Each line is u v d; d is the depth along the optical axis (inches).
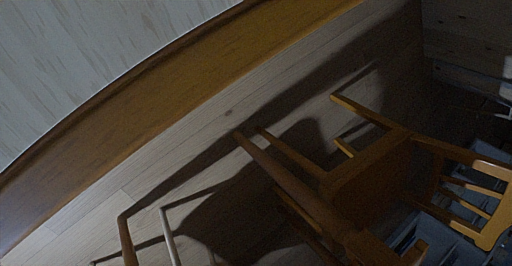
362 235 21.25
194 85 2.88
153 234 40.64
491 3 36.69
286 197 46.78
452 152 28.17
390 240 105.08
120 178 33.92
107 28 2.18
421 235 111.83
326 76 45.13
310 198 26.37
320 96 46.39
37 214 2.48
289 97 42.89
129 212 36.73
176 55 2.65
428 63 59.20
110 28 2.19
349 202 30.83
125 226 34.35
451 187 107.77
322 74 44.46
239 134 39.08
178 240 43.91
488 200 96.26
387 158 31.37
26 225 2.44
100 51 2.23
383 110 59.20
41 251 31.35
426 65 60.14
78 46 2.11
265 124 42.73
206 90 2.98
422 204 36.66
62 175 2.49
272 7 2.93
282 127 44.86
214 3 2.58
